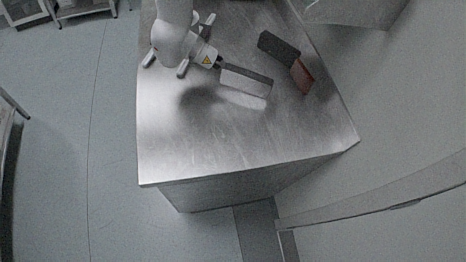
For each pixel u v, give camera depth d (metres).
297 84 0.752
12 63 1.745
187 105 0.678
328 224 0.809
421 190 0.396
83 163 1.425
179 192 0.715
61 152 1.434
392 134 0.486
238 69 0.667
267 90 0.681
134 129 1.588
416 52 0.378
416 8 0.345
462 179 0.290
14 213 1.172
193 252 1.269
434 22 0.312
